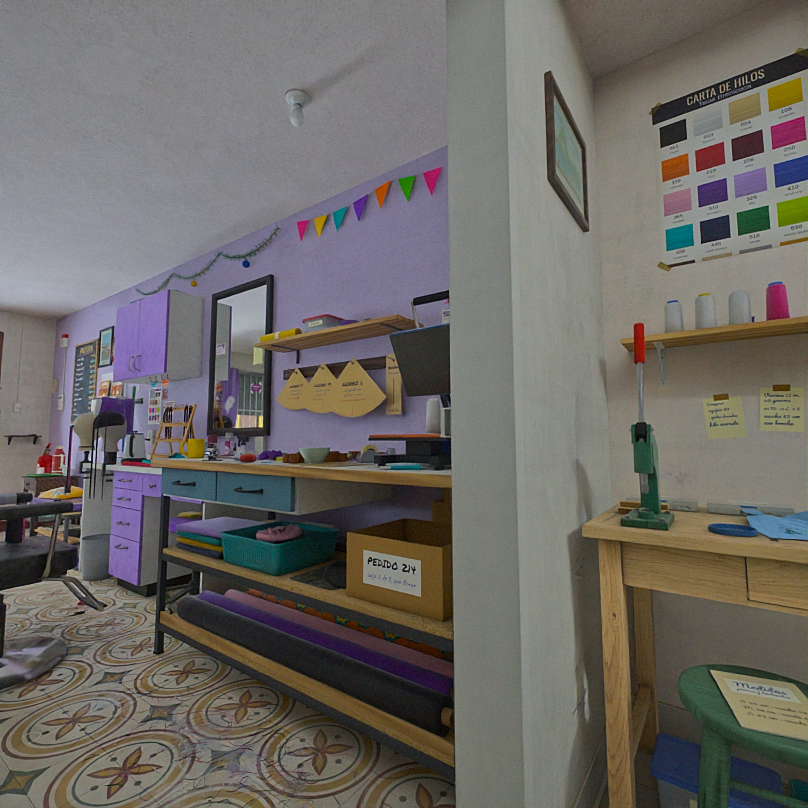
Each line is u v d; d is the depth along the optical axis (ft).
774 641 4.284
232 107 6.160
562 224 4.136
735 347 4.626
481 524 2.992
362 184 7.978
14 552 6.124
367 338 7.643
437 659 4.883
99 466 10.178
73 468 14.334
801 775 4.092
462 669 2.998
